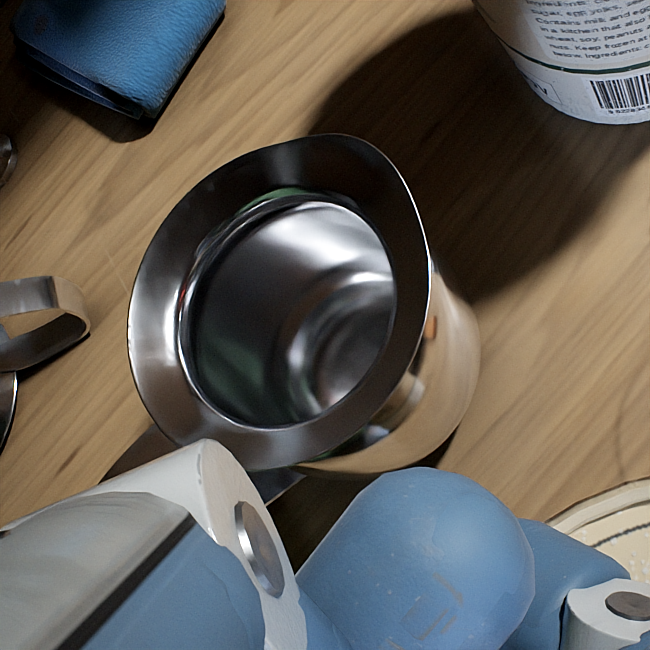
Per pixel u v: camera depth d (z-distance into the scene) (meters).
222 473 0.062
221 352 0.263
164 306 0.231
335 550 0.082
